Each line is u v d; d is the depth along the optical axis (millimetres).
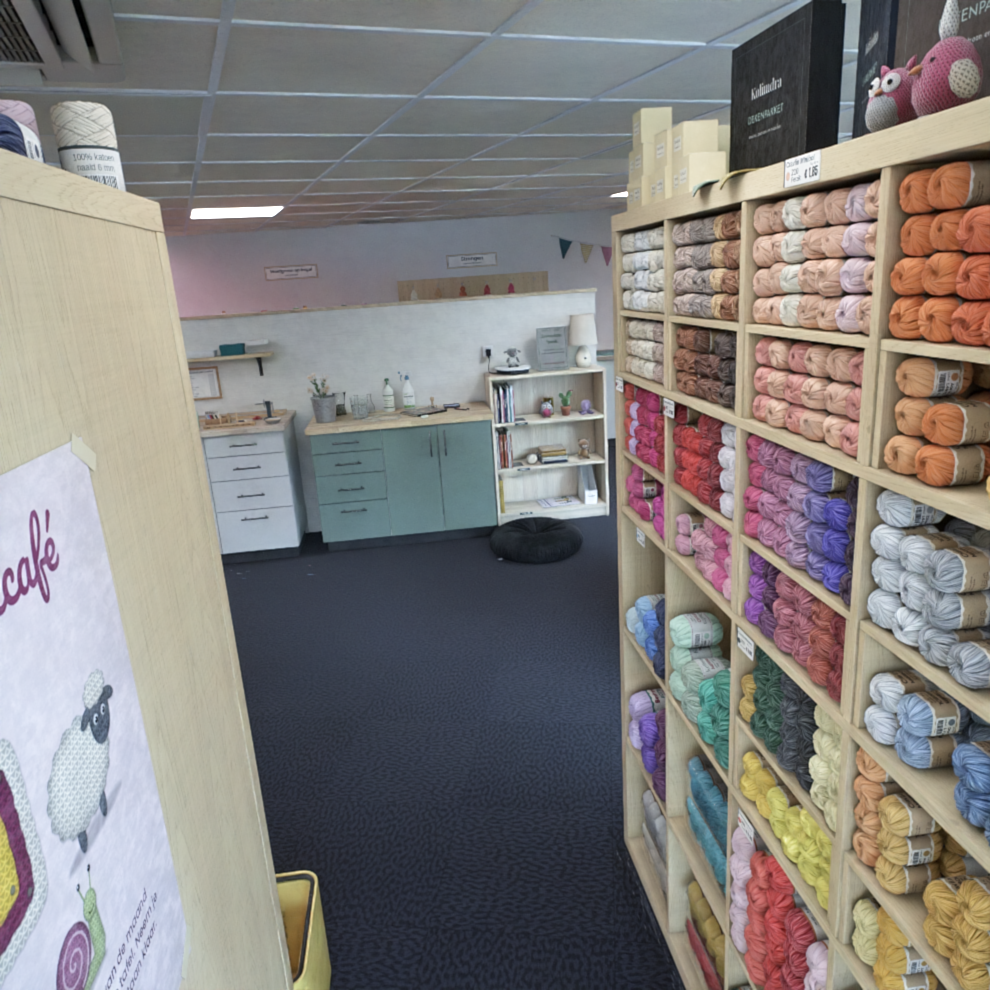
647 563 2078
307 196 4825
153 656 844
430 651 3645
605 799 2546
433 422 4889
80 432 712
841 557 1026
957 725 896
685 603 1729
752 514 1269
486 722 3032
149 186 3967
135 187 3971
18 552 580
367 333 5239
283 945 1337
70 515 672
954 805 857
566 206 6849
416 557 4905
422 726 3035
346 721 3107
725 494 1385
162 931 794
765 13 1857
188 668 962
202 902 932
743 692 1378
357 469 4923
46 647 608
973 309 745
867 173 892
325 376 4842
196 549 1045
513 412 5227
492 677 3369
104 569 733
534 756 2798
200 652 1019
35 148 808
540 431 5546
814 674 1107
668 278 1531
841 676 1053
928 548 855
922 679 949
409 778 2723
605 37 1954
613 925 2058
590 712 3051
